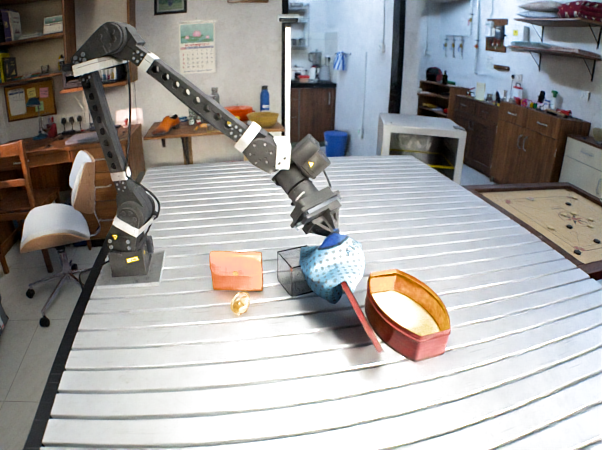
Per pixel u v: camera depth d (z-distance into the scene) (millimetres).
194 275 939
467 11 4525
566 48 2765
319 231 805
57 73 2289
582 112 3047
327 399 610
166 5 2465
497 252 1049
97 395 580
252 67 2802
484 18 4222
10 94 2431
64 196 2890
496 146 3843
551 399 558
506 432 512
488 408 563
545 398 562
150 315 791
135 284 880
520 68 3804
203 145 2978
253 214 1274
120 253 877
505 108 3605
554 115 3054
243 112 2703
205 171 1690
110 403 569
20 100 2473
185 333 746
